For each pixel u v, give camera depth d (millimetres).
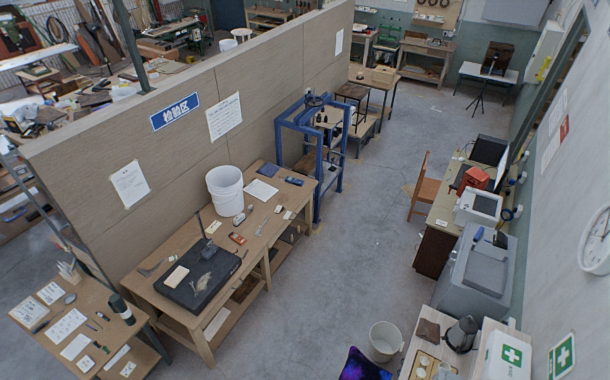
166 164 2499
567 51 3843
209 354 2646
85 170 1961
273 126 3681
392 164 4934
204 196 3031
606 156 1617
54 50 6343
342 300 3277
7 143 5209
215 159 2988
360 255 3687
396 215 4153
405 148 5248
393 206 4272
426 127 5729
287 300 3269
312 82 4148
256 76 3102
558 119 2753
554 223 1957
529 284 1978
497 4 5859
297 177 3395
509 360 1478
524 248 2341
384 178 4689
